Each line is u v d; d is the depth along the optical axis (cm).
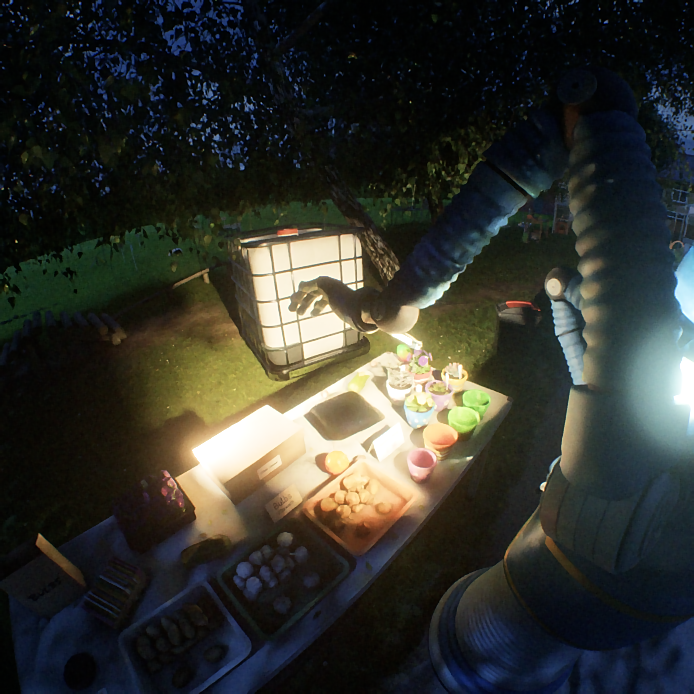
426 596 117.0
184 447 206.1
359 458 99.5
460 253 41.3
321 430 115.8
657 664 66.6
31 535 131.3
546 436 194.7
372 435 112.1
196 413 240.0
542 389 241.1
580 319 75.7
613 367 23.3
